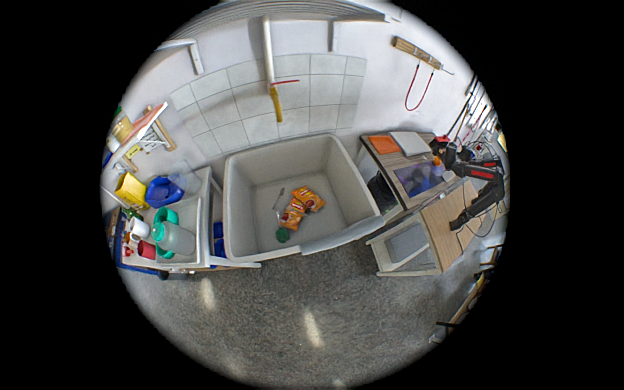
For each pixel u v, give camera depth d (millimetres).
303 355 662
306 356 655
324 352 678
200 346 536
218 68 303
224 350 592
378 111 653
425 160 694
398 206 619
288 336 785
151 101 247
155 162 468
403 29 224
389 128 788
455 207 543
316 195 774
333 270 1126
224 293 966
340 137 772
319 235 709
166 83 237
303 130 662
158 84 217
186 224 466
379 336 716
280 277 1093
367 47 338
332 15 200
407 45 287
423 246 949
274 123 583
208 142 538
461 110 678
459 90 476
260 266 1099
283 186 861
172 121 372
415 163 674
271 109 519
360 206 577
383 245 1084
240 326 799
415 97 578
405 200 552
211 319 784
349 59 385
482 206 277
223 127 510
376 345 657
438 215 527
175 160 529
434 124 824
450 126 883
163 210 439
